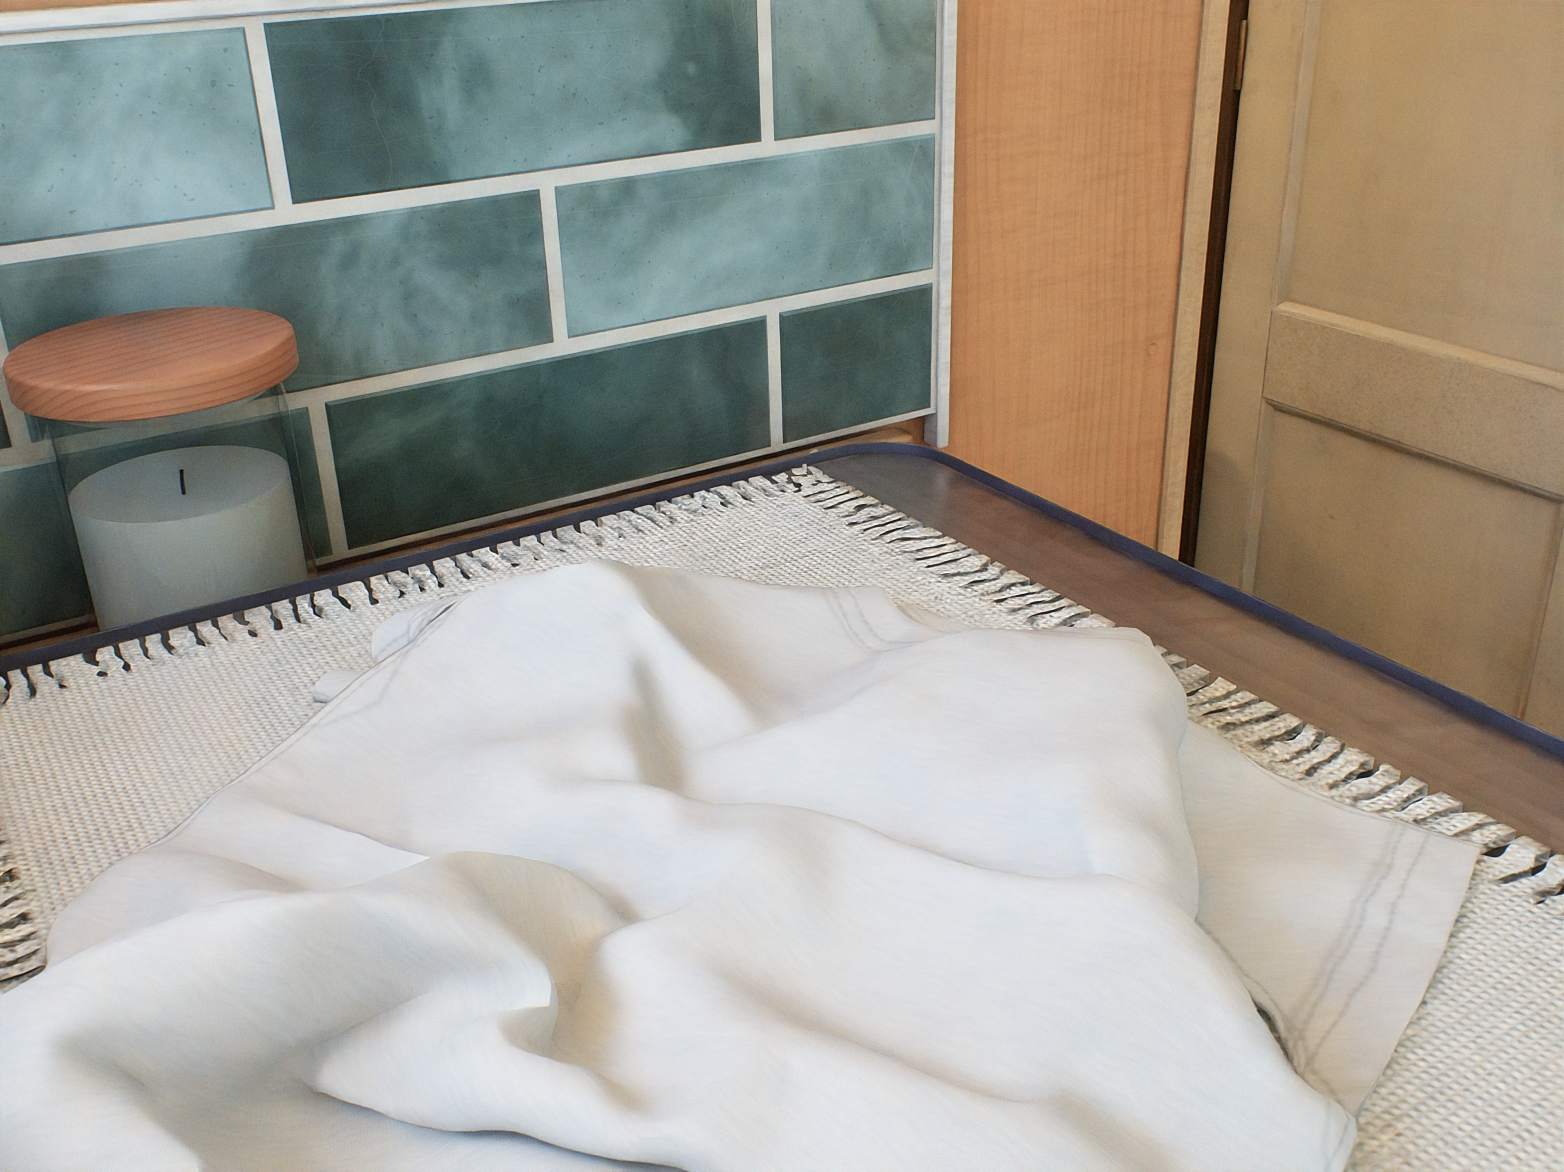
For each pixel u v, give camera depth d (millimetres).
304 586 510
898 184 703
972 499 568
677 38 620
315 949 273
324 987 275
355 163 569
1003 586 499
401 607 491
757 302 686
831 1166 255
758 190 665
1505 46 1377
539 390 643
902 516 549
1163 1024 276
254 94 543
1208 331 1744
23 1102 245
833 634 451
